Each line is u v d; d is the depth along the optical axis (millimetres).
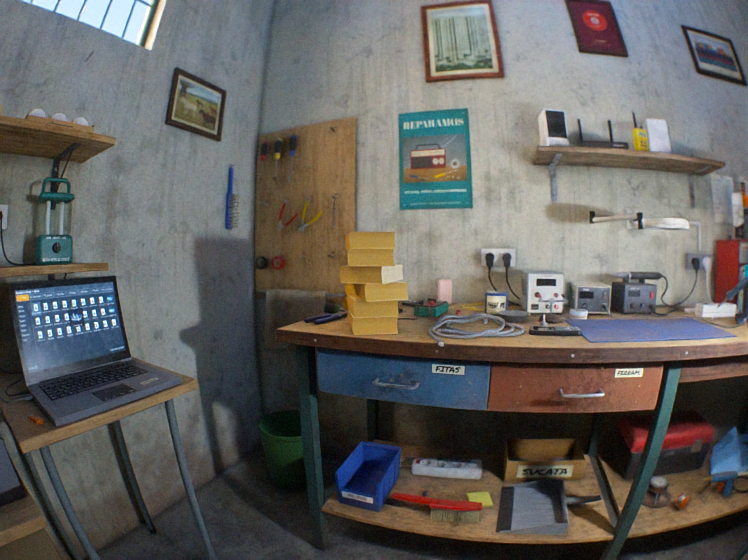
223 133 1422
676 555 571
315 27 1535
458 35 1294
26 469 517
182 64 1121
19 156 564
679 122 989
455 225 1364
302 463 1303
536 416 1276
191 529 946
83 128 629
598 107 1125
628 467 880
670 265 1059
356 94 1476
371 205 1478
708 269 939
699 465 760
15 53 443
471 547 945
